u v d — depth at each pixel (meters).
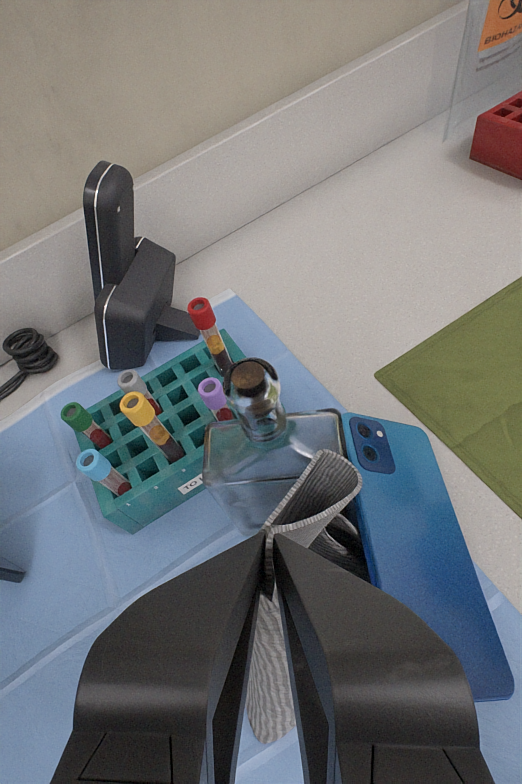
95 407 0.346
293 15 0.405
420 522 0.260
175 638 0.068
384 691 0.059
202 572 0.098
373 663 0.062
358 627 0.071
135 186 0.421
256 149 0.453
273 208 0.514
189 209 0.461
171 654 0.064
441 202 0.452
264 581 0.130
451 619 0.229
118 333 0.373
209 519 0.319
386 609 0.078
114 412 0.348
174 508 0.331
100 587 0.310
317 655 0.069
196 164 0.433
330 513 0.159
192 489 0.323
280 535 0.131
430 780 0.054
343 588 0.088
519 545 0.265
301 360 0.382
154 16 0.355
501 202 0.431
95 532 0.335
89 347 0.458
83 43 0.344
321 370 0.371
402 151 0.518
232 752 0.084
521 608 0.247
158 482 0.295
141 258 0.389
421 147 0.513
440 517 0.269
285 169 0.486
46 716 0.273
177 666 0.063
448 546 0.258
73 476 0.369
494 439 0.303
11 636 0.306
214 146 0.430
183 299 0.465
